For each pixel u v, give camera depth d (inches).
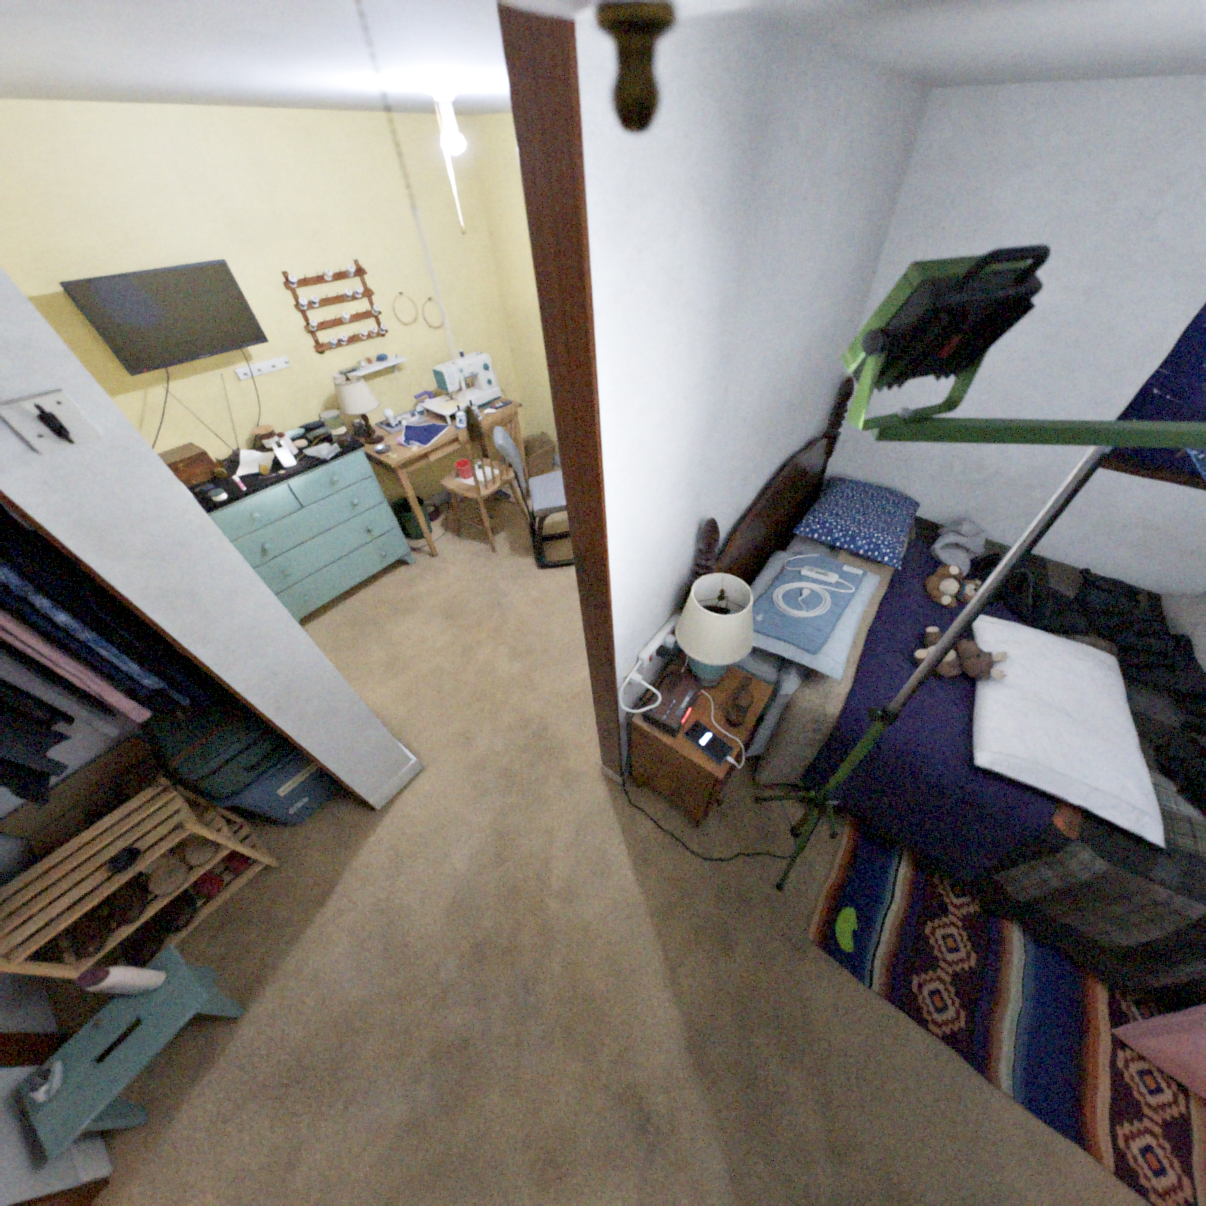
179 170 71.74
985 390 76.06
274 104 71.63
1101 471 73.31
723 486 57.27
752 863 68.36
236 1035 55.55
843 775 51.45
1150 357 63.07
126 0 22.41
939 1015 55.93
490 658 96.39
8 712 46.53
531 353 132.43
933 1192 46.51
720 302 37.97
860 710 58.56
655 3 5.97
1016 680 56.69
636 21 6.08
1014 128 58.46
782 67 31.68
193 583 41.59
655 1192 46.80
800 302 53.01
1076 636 68.58
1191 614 65.43
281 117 78.39
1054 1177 47.04
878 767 59.30
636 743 64.16
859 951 60.56
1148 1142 48.46
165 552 39.03
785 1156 48.37
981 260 15.96
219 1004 54.49
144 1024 49.36
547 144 21.85
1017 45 34.85
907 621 69.50
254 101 67.00
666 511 46.29
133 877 57.92
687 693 58.88
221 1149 49.13
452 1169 48.03
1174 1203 45.52
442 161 101.26
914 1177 47.23
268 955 61.10
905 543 83.81
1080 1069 52.41
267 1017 56.69
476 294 120.64
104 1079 46.41
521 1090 52.07
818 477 97.54
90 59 35.77
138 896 56.06
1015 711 53.46
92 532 34.93
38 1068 47.83
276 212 82.84
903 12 26.18
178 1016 49.80
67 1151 46.79
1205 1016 46.64
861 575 70.17
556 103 20.54
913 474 90.53
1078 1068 52.47
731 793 75.79
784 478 72.38
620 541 40.85
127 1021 49.54
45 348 29.67
